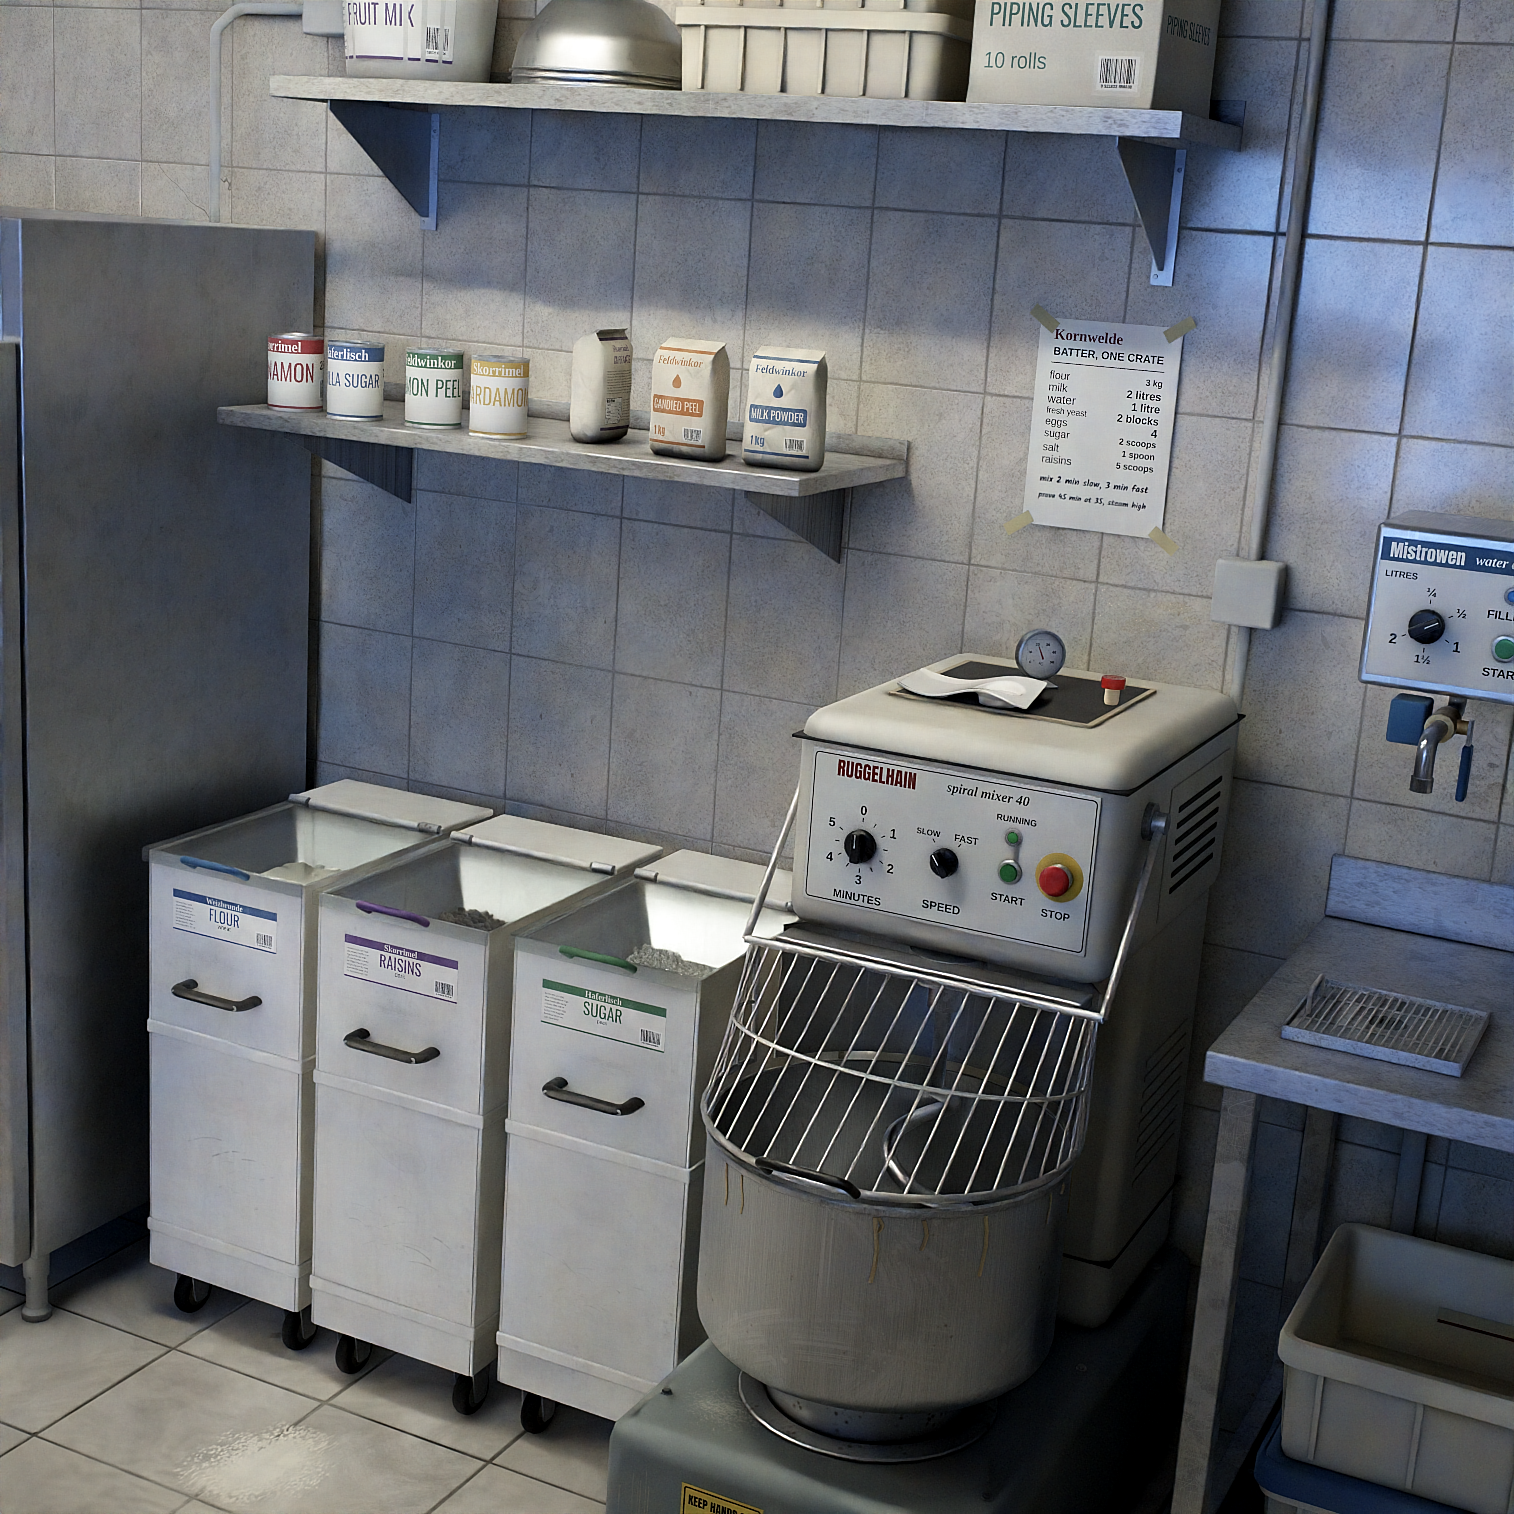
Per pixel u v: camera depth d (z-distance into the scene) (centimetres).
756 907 278.1
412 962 314.7
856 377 327.4
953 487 323.7
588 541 353.8
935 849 269.3
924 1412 253.3
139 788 345.4
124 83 378.7
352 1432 326.0
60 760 328.5
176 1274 355.3
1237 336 300.8
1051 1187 254.3
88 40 380.4
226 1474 313.1
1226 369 302.3
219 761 362.0
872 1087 289.6
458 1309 323.1
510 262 350.6
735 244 332.3
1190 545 309.2
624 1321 311.2
